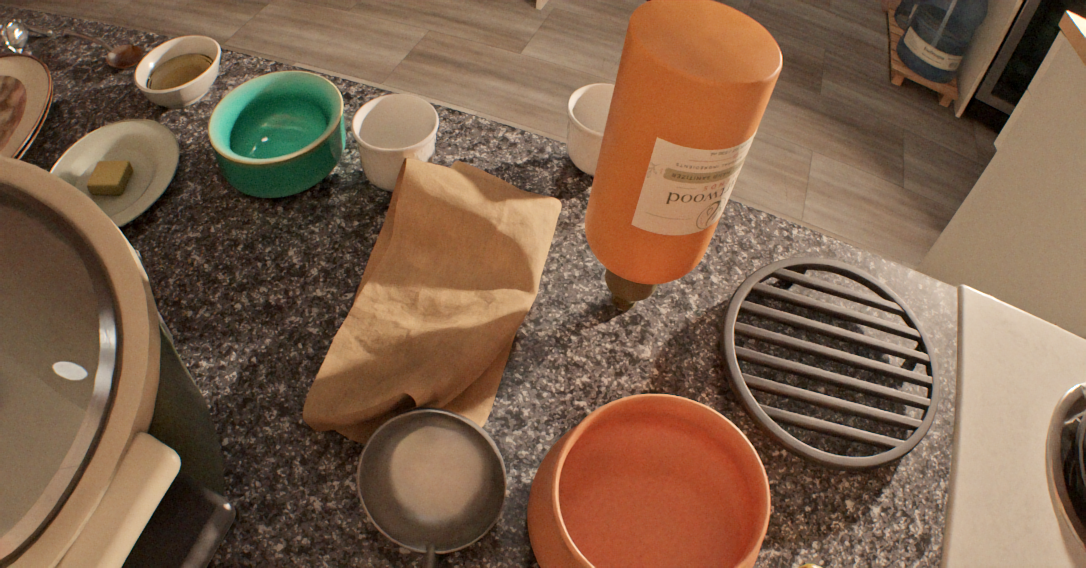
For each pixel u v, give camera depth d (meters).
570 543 0.361
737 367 0.491
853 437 0.470
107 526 0.231
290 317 0.494
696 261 0.452
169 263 0.506
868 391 0.493
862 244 1.861
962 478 0.475
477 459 0.428
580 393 0.487
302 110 0.580
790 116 2.135
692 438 0.457
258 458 0.432
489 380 0.482
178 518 0.284
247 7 2.198
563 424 0.473
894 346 0.517
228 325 0.483
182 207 0.539
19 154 0.527
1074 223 1.005
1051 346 0.559
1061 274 1.034
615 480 0.444
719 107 0.337
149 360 0.274
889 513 0.457
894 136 2.164
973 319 0.564
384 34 2.148
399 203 0.505
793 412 0.496
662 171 0.376
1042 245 1.099
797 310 0.548
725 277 0.558
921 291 0.576
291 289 0.507
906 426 0.480
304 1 2.233
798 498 0.459
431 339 0.457
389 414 0.452
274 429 0.445
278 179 0.520
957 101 2.312
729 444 0.420
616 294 0.504
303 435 0.445
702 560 0.418
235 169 0.511
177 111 0.602
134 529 0.236
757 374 0.511
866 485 0.468
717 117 0.342
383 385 0.422
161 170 0.540
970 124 2.294
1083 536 0.447
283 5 2.213
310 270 0.518
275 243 0.529
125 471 0.246
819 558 0.435
